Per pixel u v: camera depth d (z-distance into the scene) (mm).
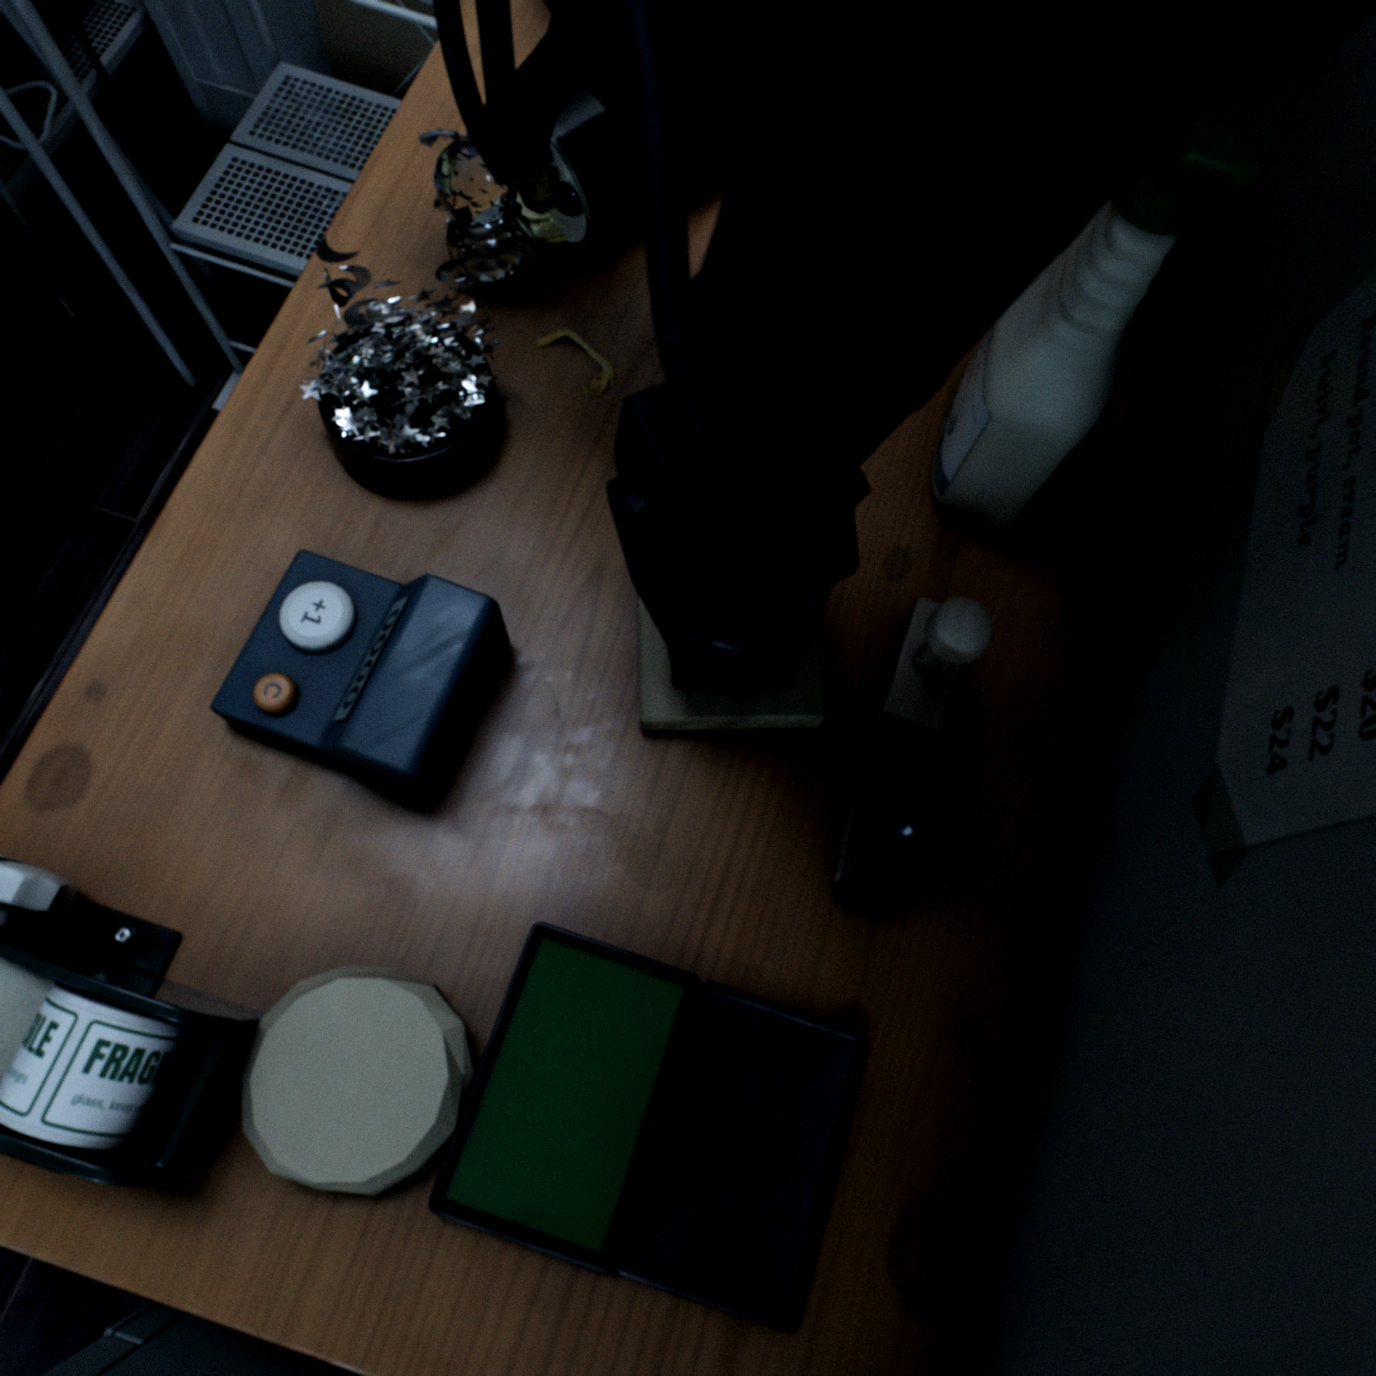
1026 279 193
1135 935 366
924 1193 395
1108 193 167
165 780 423
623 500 334
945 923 431
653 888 425
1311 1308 227
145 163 1575
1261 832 306
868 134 148
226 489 469
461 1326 368
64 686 432
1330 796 279
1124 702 447
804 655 446
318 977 387
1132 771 415
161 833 416
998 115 119
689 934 420
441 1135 368
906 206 148
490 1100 380
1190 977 321
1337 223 395
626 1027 393
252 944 405
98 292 1530
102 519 1397
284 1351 583
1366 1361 208
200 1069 346
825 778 447
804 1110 399
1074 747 490
